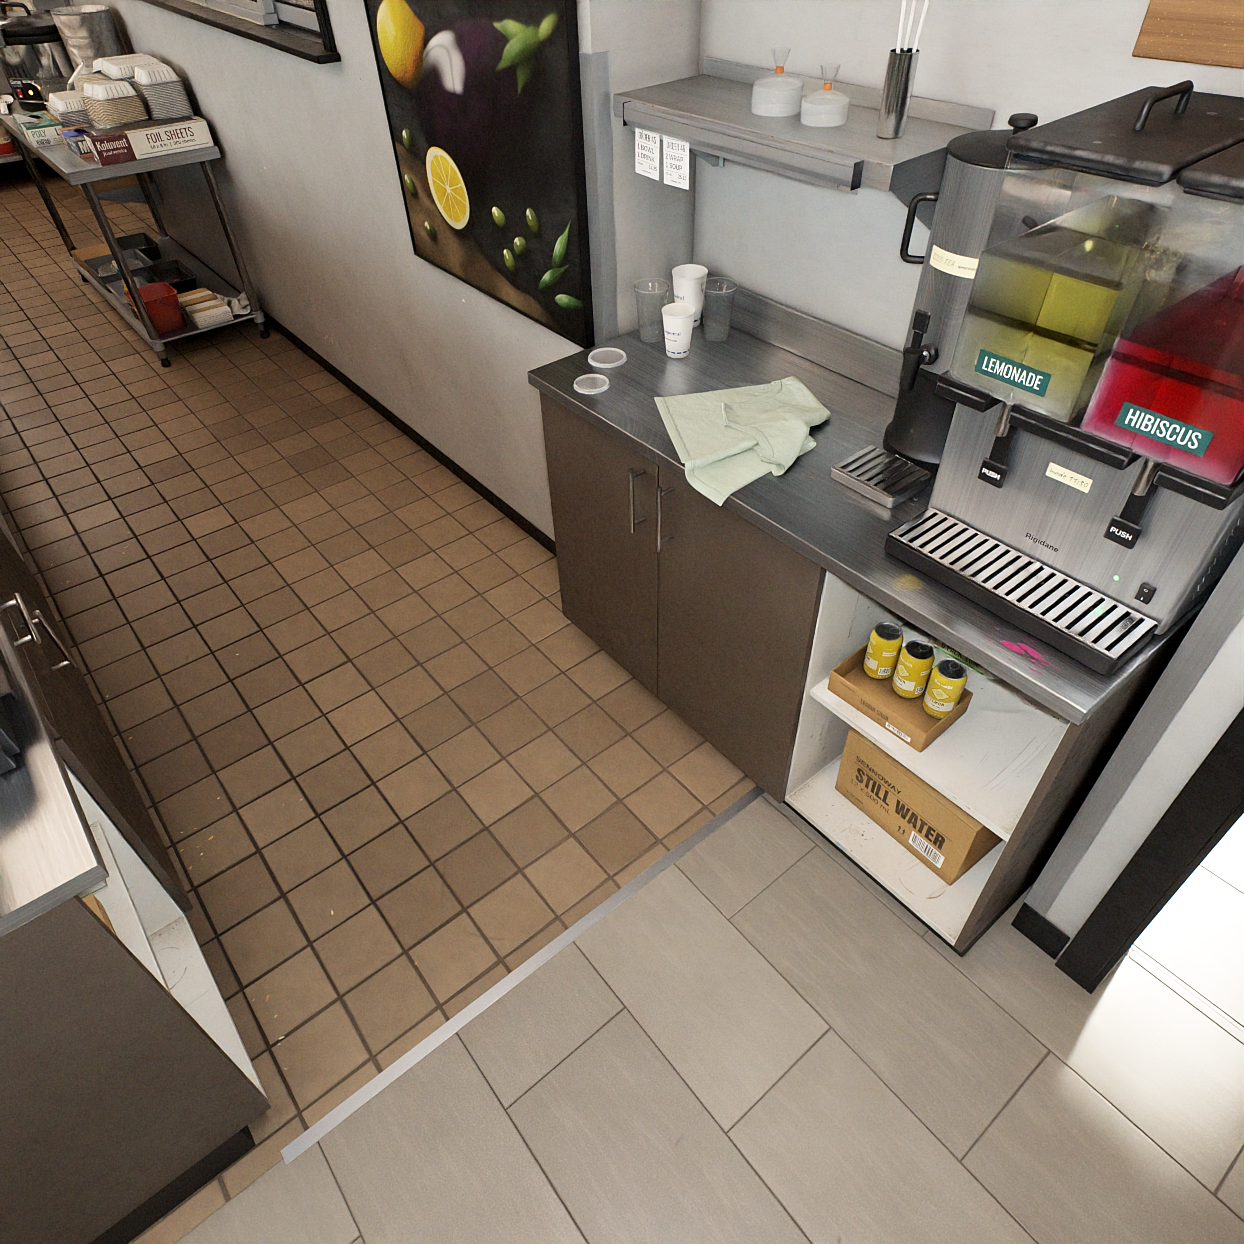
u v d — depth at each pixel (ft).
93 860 3.465
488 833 6.975
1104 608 4.196
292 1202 5.150
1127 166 3.195
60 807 3.661
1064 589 4.308
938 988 5.957
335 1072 5.669
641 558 6.643
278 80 9.695
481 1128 5.397
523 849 6.855
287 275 12.603
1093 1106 5.407
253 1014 5.971
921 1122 5.362
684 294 6.828
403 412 11.417
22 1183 4.174
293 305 13.036
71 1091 4.049
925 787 5.825
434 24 6.733
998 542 4.606
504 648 8.565
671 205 6.686
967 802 5.139
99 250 15.535
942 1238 4.934
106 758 6.195
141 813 6.345
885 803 6.248
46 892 3.368
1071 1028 5.746
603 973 6.089
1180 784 4.637
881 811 6.341
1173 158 3.161
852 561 4.748
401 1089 5.577
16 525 10.378
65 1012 3.762
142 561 9.789
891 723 5.489
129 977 3.893
